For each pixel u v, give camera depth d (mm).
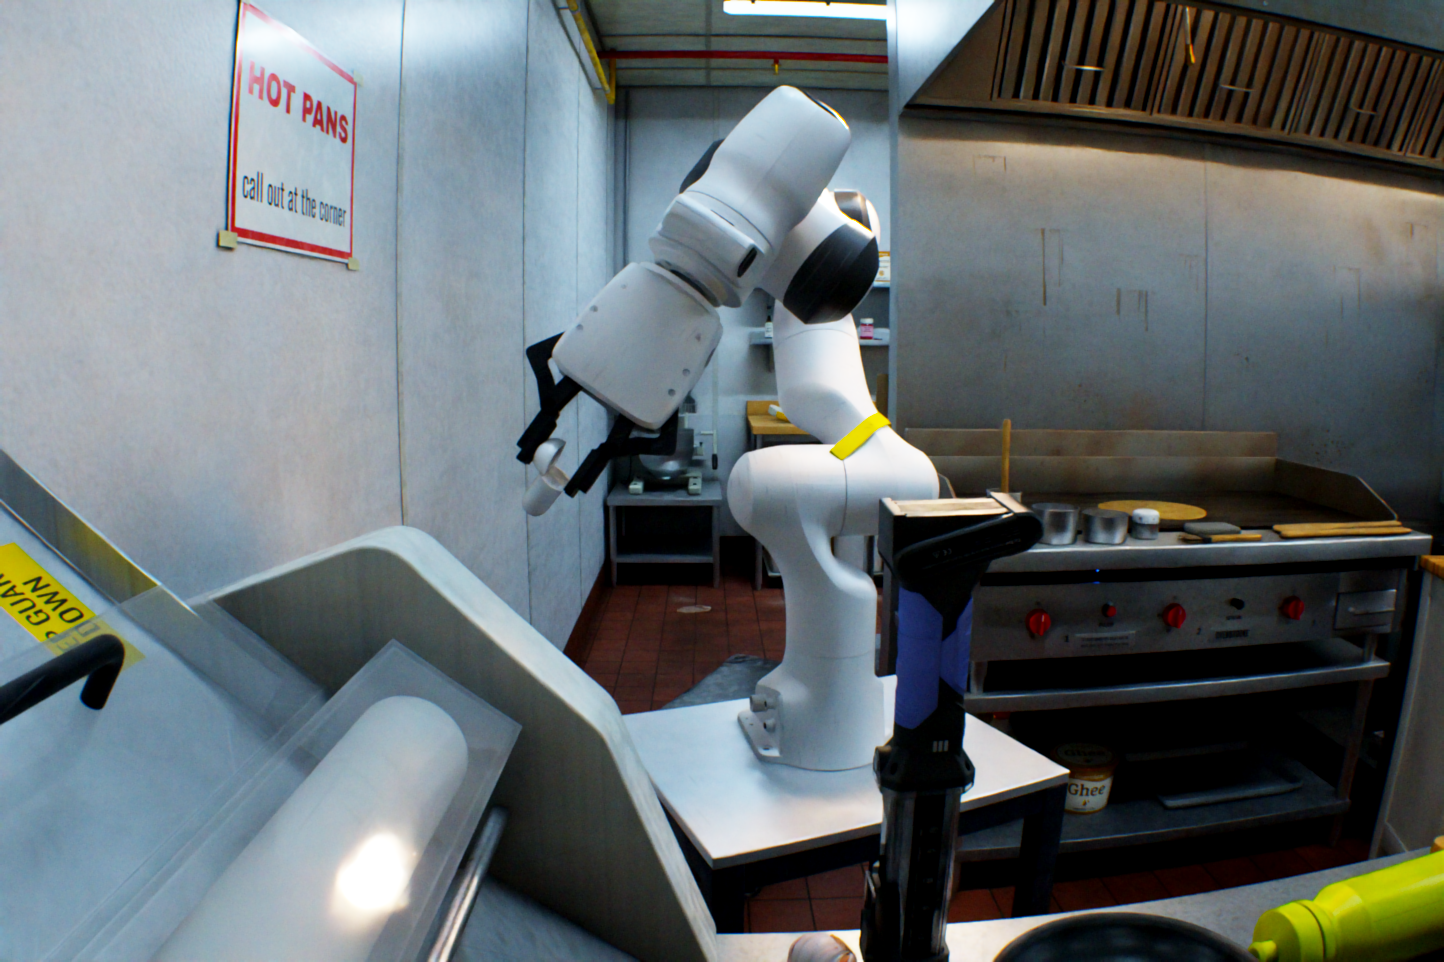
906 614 557
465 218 2125
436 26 1794
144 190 818
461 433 2134
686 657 4068
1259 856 2213
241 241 1035
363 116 1427
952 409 2729
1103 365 2720
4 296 618
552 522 3443
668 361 698
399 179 1626
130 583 449
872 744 1146
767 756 1145
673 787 1076
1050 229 2667
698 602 4945
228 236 1000
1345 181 2656
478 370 2294
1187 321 2708
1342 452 2770
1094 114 2497
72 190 698
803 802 1038
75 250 712
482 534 2341
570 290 3865
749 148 699
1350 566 2116
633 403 696
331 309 1343
